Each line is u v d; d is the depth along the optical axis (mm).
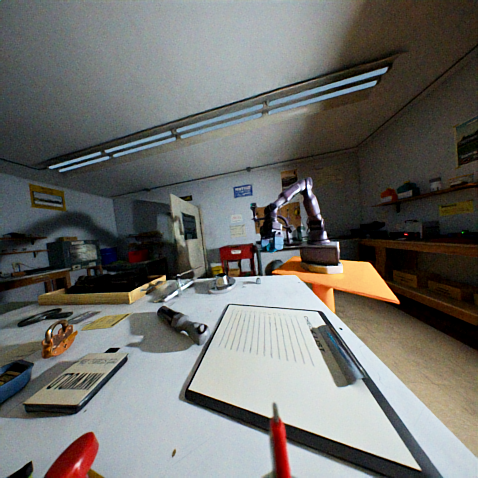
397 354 842
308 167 2286
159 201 2880
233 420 144
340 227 2239
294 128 1519
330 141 1826
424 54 949
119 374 210
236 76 961
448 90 1139
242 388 170
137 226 3022
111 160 1657
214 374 191
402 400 145
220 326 291
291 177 2345
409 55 946
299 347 220
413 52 931
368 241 1563
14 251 1733
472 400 603
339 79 1022
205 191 2667
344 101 1175
